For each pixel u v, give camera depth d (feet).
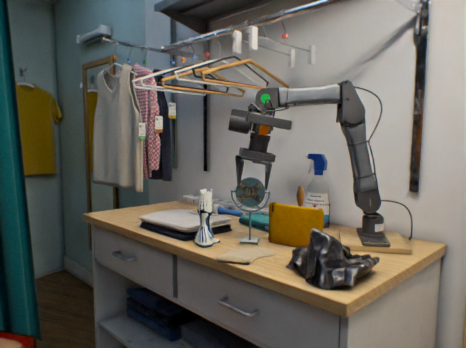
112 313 5.507
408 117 3.925
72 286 9.806
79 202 10.060
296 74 4.871
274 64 5.111
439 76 3.690
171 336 4.828
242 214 4.806
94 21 8.703
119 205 8.499
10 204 5.622
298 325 2.798
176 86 4.764
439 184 3.762
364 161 3.590
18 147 5.983
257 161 3.647
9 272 5.742
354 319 2.550
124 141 5.780
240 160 3.821
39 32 10.035
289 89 3.571
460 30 3.536
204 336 4.291
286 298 2.860
